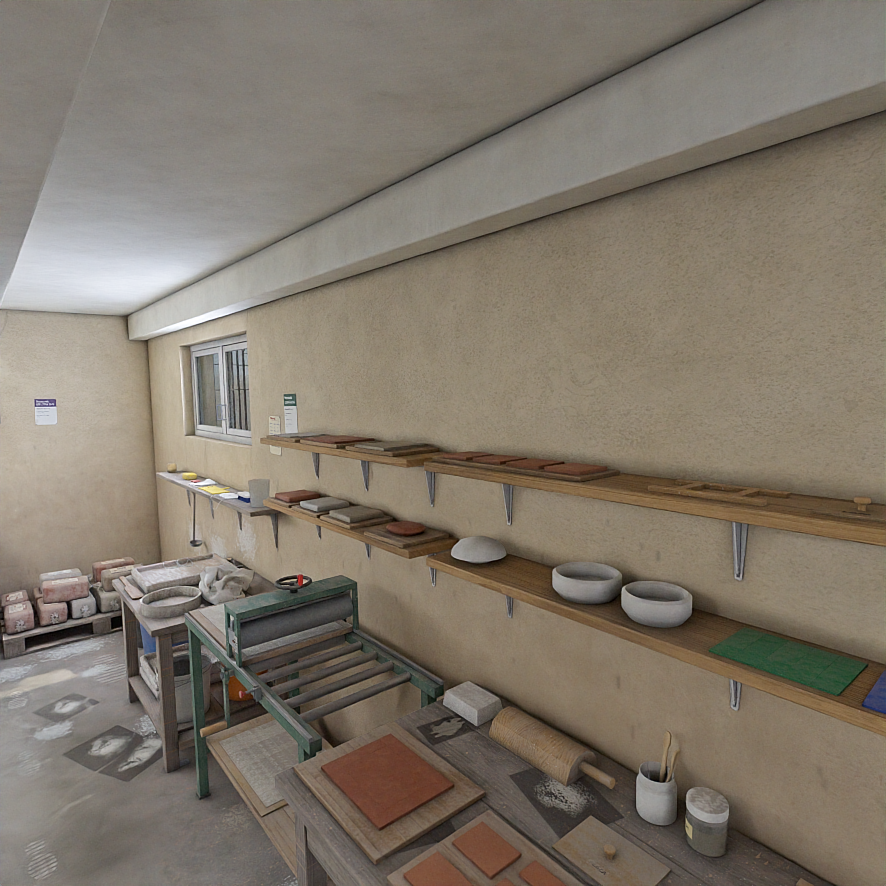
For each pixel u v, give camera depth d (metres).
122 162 1.695
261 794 2.270
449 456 1.755
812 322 1.129
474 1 1.013
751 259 1.208
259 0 1.000
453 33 1.104
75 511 4.950
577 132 1.340
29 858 2.310
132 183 1.866
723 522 1.292
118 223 2.305
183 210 2.155
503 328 1.775
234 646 2.108
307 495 2.682
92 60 1.172
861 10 0.914
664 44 1.152
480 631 1.959
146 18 1.043
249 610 2.098
